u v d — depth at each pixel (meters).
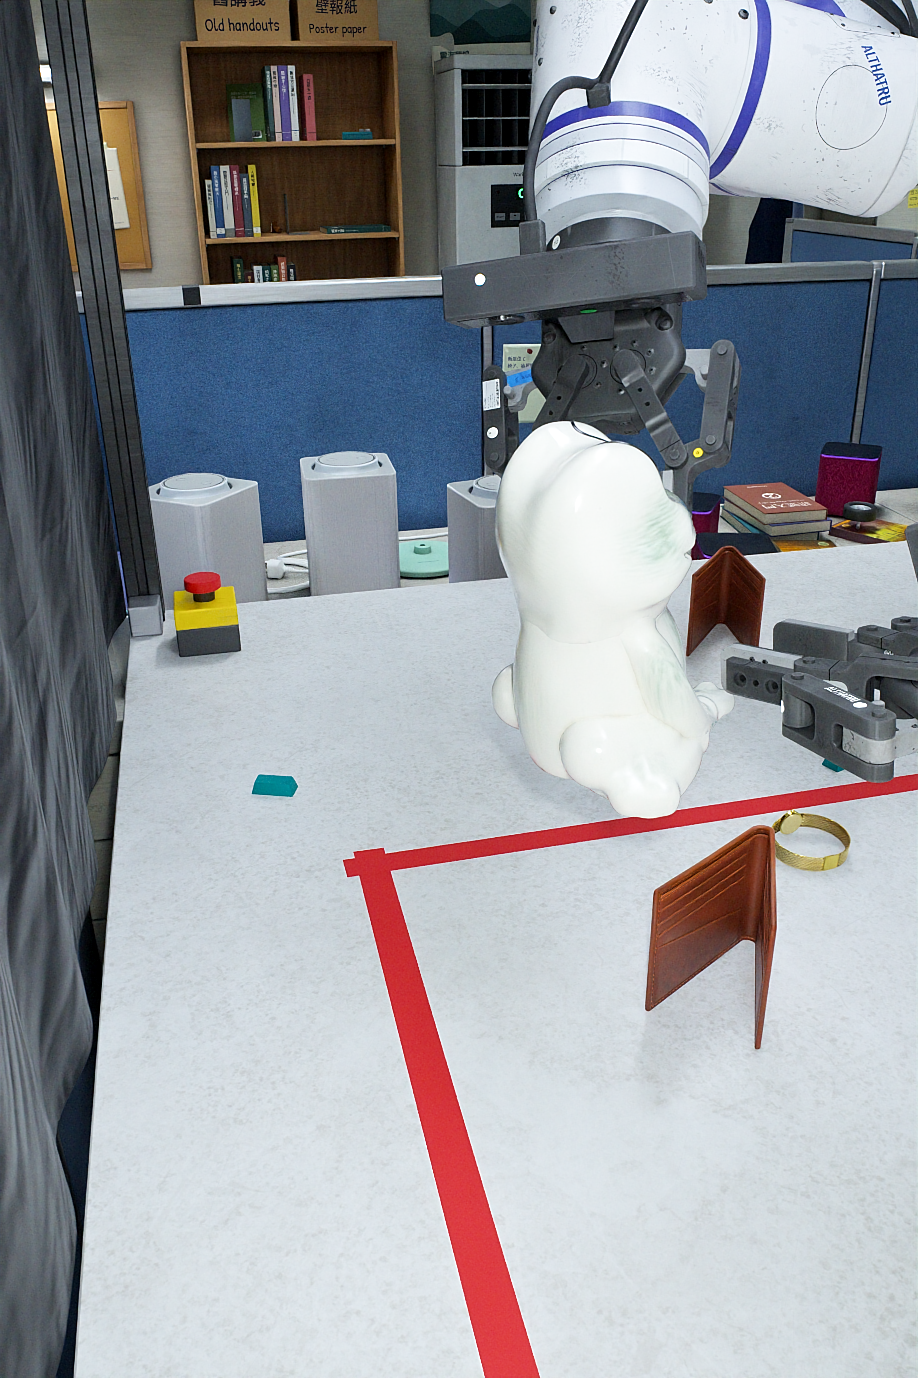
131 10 4.212
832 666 0.454
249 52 4.335
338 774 1.008
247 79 4.397
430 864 0.878
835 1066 0.677
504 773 1.004
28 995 0.606
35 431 0.849
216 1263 0.562
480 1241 0.572
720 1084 0.666
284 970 0.767
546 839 0.907
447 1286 0.549
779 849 0.868
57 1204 0.543
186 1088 0.670
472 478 2.207
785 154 0.627
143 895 0.847
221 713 1.121
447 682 1.178
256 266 4.466
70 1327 1.233
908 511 2.259
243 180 4.318
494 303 0.541
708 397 0.568
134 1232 0.579
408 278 2.023
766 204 4.762
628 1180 0.605
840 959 0.767
